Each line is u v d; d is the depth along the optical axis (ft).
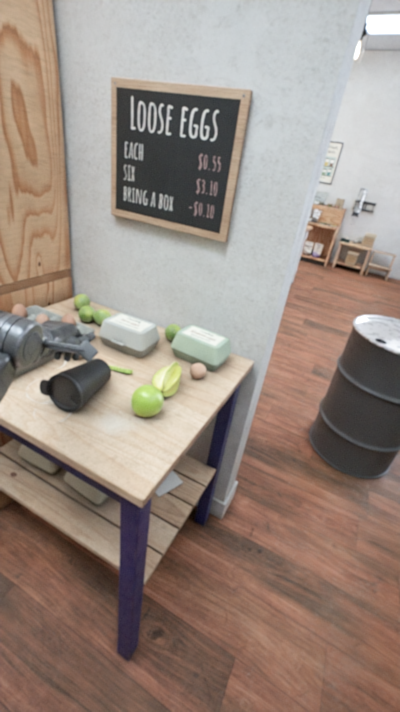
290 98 2.416
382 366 4.789
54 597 3.581
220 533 4.486
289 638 3.579
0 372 1.330
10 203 3.060
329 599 3.970
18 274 3.378
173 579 3.905
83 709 2.937
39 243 3.474
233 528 4.576
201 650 3.380
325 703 3.201
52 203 3.450
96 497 3.197
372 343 4.833
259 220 2.855
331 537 4.671
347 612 3.881
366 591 4.114
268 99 2.477
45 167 3.246
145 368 2.962
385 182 17.971
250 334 3.335
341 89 2.446
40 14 2.793
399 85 16.284
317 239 20.522
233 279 3.180
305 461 5.870
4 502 4.298
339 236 19.995
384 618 3.891
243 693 3.164
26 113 2.927
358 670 3.448
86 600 3.599
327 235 20.184
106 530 3.105
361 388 5.064
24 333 1.392
